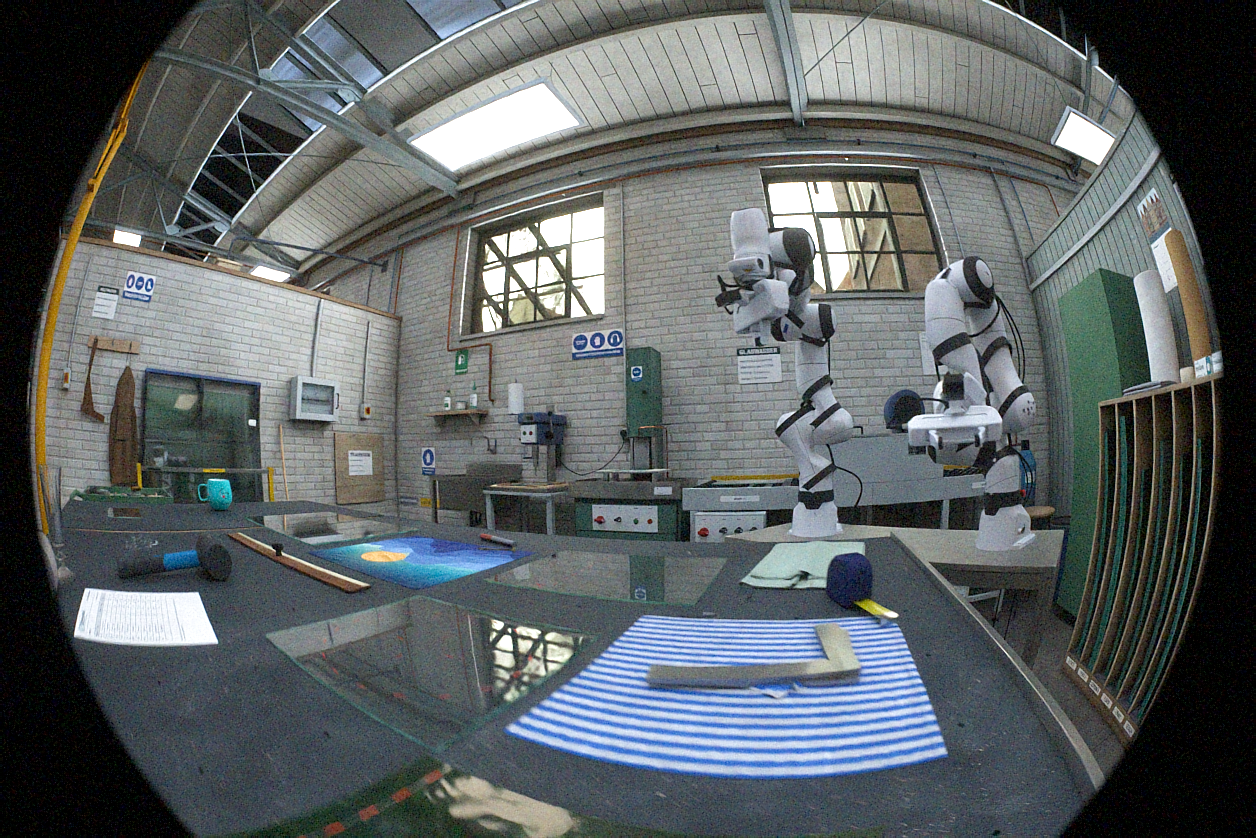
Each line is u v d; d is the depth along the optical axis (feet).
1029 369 7.650
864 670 1.141
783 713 0.996
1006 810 0.239
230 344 7.913
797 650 1.410
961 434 2.132
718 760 0.818
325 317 11.156
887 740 0.726
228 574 1.579
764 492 7.602
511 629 1.743
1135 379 2.836
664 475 9.681
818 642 1.445
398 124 10.055
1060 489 6.575
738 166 10.556
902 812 0.439
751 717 1.004
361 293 15.354
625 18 7.412
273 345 9.368
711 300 10.697
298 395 9.881
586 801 0.679
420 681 1.170
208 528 2.575
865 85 8.074
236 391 8.194
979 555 2.609
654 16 7.303
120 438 4.107
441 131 8.639
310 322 10.613
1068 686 2.401
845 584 1.768
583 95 10.093
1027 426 2.422
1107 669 1.655
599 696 1.188
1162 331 1.650
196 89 4.356
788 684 1.140
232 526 2.907
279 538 2.865
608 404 11.459
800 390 4.642
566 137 11.728
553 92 7.840
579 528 9.365
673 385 10.925
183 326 6.256
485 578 2.530
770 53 7.956
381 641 1.426
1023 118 6.010
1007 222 7.748
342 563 2.475
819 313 4.237
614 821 0.601
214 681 0.666
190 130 5.822
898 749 0.671
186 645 0.750
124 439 4.249
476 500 10.919
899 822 0.411
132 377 4.554
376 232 15.205
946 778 0.477
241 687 0.729
